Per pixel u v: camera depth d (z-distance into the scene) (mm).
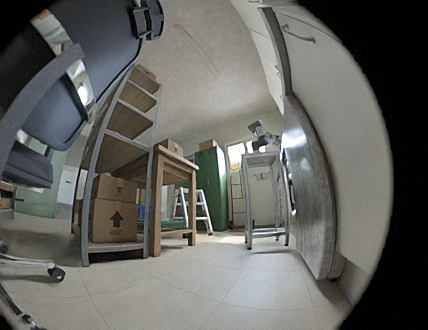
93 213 635
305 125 299
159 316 236
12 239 303
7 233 312
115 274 477
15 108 58
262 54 714
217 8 440
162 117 2811
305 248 362
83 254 478
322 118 190
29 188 237
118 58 275
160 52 1245
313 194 317
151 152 971
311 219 334
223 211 2284
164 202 3680
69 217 2577
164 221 1168
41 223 1050
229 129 2886
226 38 903
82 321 132
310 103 227
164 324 202
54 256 435
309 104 238
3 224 370
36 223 950
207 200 2467
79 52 112
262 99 1903
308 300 123
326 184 231
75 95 204
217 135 3101
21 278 125
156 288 407
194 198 1315
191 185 1339
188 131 3348
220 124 2950
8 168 100
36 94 85
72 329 87
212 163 2552
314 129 277
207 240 1439
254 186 2272
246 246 992
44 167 212
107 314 200
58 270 269
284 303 178
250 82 1598
